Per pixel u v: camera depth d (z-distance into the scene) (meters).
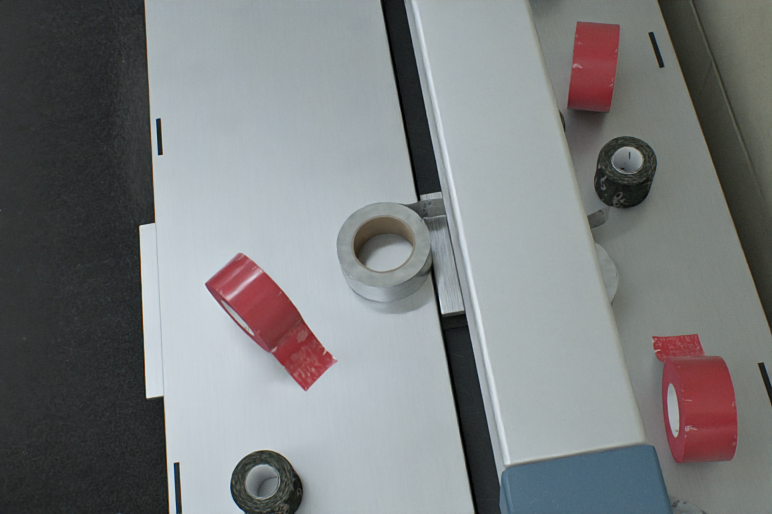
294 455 0.965
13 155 2.117
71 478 1.798
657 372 0.970
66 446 1.825
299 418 0.981
